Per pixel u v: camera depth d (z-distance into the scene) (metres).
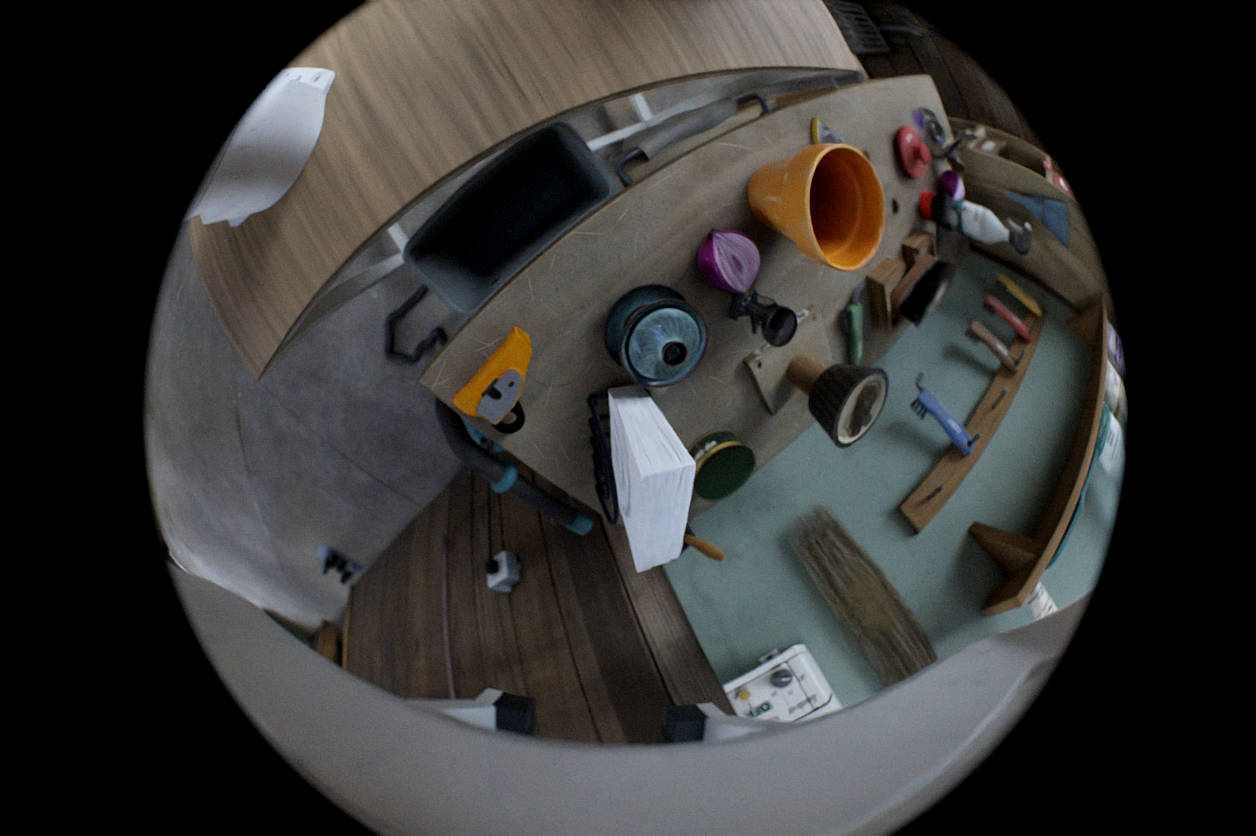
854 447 0.542
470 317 0.350
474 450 0.436
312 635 1.846
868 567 0.394
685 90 0.842
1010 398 0.337
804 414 0.602
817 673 0.320
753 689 0.321
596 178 0.356
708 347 0.449
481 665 0.710
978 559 0.284
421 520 1.424
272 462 1.005
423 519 1.415
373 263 0.862
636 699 0.484
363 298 0.909
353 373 1.031
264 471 0.996
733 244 0.328
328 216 0.178
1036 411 0.291
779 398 0.525
